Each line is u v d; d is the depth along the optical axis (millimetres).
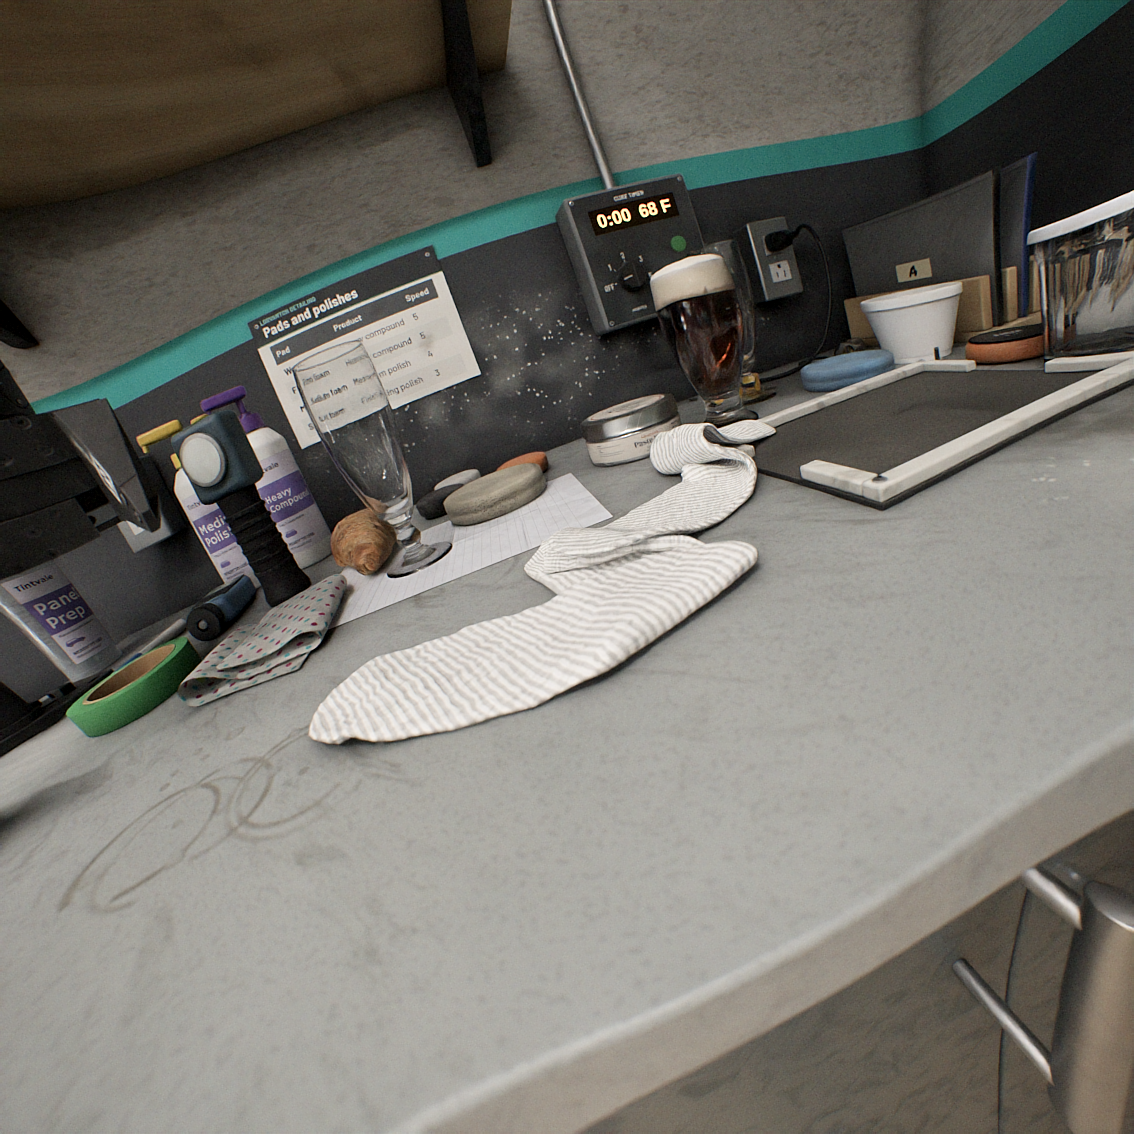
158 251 487
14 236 456
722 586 203
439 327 601
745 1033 90
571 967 92
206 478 391
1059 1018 159
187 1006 105
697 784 128
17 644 579
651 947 91
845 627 163
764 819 111
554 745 161
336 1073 83
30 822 217
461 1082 76
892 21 594
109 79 363
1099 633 114
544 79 526
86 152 412
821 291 704
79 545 231
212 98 400
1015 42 540
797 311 706
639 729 155
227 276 517
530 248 597
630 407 482
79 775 249
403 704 201
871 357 460
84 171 429
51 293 475
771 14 556
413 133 516
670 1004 79
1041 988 260
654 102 563
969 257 478
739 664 167
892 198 679
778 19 559
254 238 511
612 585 230
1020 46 538
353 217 534
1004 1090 309
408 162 527
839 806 106
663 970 86
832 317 722
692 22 538
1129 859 222
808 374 490
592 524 345
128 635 616
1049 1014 279
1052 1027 288
